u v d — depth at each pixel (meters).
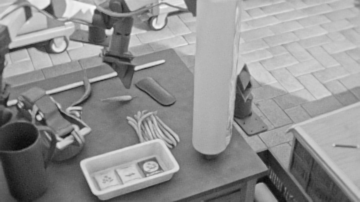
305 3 3.943
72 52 3.427
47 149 1.552
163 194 1.484
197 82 1.425
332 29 3.677
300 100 3.097
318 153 2.284
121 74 1.712
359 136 2.368
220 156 1.596
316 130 2.396
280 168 2.410
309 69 3.322
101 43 2.010
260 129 1.669
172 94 1.808
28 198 1.446
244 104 1.676
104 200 1.464
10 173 1.390
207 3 1.275
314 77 3.265
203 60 1.371
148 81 1.841
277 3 3.925
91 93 1.807
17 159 1.354
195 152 1.607
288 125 2.936
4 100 1.674
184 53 3.433
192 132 1.672
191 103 1.775
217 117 1.466
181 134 1.664
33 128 1.424
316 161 2.407
